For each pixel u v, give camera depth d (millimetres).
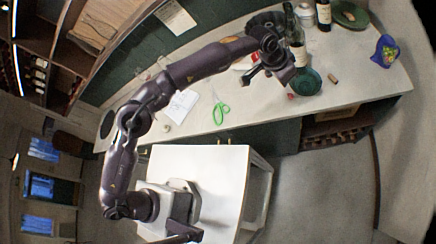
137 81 1264
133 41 852
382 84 170
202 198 561
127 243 2107
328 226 650
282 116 465
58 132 2822
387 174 302
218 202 512
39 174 3650
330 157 832
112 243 2400
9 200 2312
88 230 3374
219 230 467
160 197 473
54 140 2730
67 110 1312
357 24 217
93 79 1240
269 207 1076
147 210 434
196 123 729
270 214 1046
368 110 405
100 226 2907
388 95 152
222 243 439
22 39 446
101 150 1488
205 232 498
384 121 355
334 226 610
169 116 867
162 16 675
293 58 264
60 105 1403
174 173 698
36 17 488
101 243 2698
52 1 436
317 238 674
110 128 1437
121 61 1032
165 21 707
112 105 1675
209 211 522
